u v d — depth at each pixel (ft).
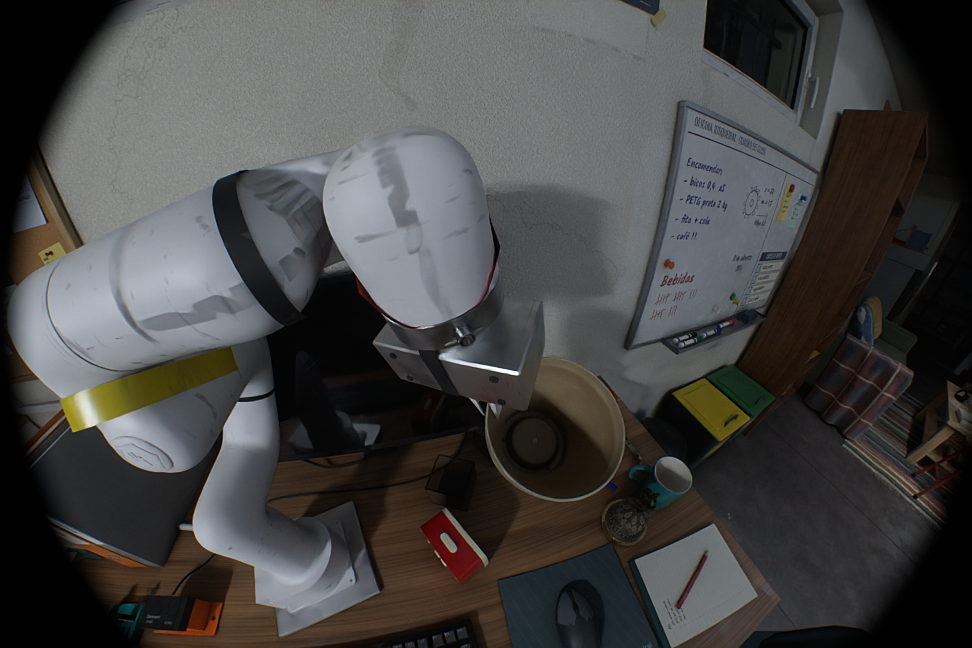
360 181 0.269
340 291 0.924
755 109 1.593
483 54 1.044
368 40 0.868
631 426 1.996
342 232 0.301
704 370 3.796
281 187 0.352
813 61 1.690
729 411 3.082
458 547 1.069
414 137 0.282
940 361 4.746
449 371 0.553
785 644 0.628
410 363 0.597
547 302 1.990
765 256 2.673
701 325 2.869
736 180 1.873
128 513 0.720
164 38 0.516
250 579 0.907
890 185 1.573
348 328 0.998
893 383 2.646
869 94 1.887
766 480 3.210
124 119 0.592
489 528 1.366
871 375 3.031
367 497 1.484
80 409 0.212
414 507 1.459
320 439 1.201
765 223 2.336
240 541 0.592
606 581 1.060
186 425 0.366
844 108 1.884
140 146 0.685
